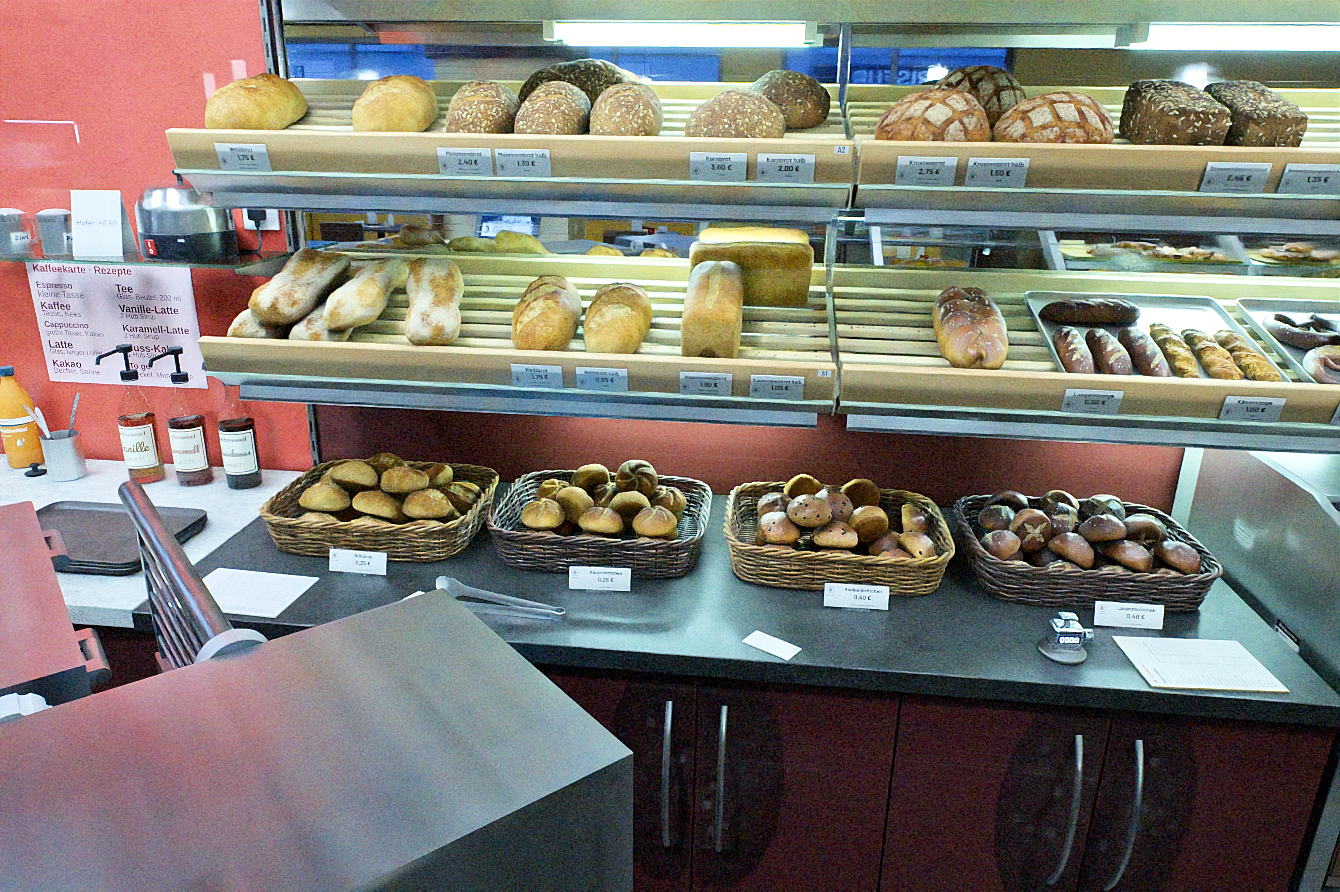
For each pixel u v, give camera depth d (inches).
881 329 66.85
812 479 75.41
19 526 36.99
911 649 58.96
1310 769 55.96
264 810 20.98
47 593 31.72
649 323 66.15
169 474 86.62
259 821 20.64
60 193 82.26
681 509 73.77
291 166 59.97
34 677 26.87
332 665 26.71
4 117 80.59
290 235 80.80
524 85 68.31
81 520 74.40
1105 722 56.56
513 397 65.81
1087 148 53.55
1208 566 65.27
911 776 59.48
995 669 56.88
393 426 86.06
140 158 80.33
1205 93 55.76
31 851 19.68
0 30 78.15
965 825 60.21
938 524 70.64
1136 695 55.12
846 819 61.17
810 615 62.96
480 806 21.22
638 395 62.09
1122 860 57.74
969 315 62.49
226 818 20.71
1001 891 61.58
